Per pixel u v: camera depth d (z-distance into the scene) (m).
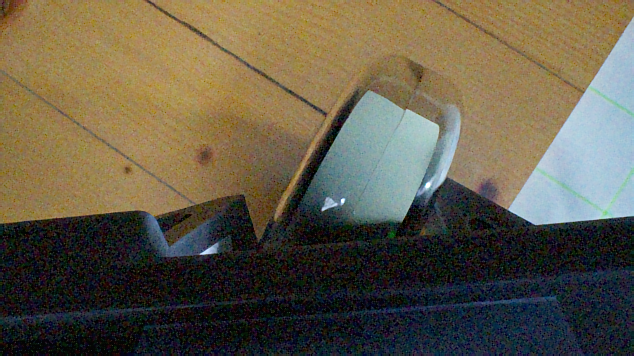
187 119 0.154
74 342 0.052
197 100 0.154
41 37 0.159
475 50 0.147
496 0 0.146
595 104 0.146
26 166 0.159
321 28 0.151
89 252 0.051
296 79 0.151
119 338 0.051
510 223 0.081
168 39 0.155
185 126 0.154
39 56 0.159
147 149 0.155
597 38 0.144
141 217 0.055
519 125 0.145
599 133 0.146
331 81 0.150
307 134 0.151
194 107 0.154
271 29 0.152
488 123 0.146
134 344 0.052
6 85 0.160
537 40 0.145
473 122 0.146
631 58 0.145
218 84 0.153
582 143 0.146
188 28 0.154
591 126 0.146
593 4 0.144
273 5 0.152
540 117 0.145
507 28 0.146
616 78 0.145
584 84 0.144
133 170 0.155
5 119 0.159
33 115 0.159
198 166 0.153
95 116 0.157
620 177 0.145
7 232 0.056
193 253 0.068
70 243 0.052
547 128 0.144
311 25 0.151
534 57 0.145
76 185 0.157
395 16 0.149
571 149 0.146
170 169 0.154
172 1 0.155
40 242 0.053
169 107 0.155
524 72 0.145
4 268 0.050
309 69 0.151
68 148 0.157
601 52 0.143
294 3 0.152
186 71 0.154
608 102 0.146
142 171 0.155
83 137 0.157
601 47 0.143
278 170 0.151
